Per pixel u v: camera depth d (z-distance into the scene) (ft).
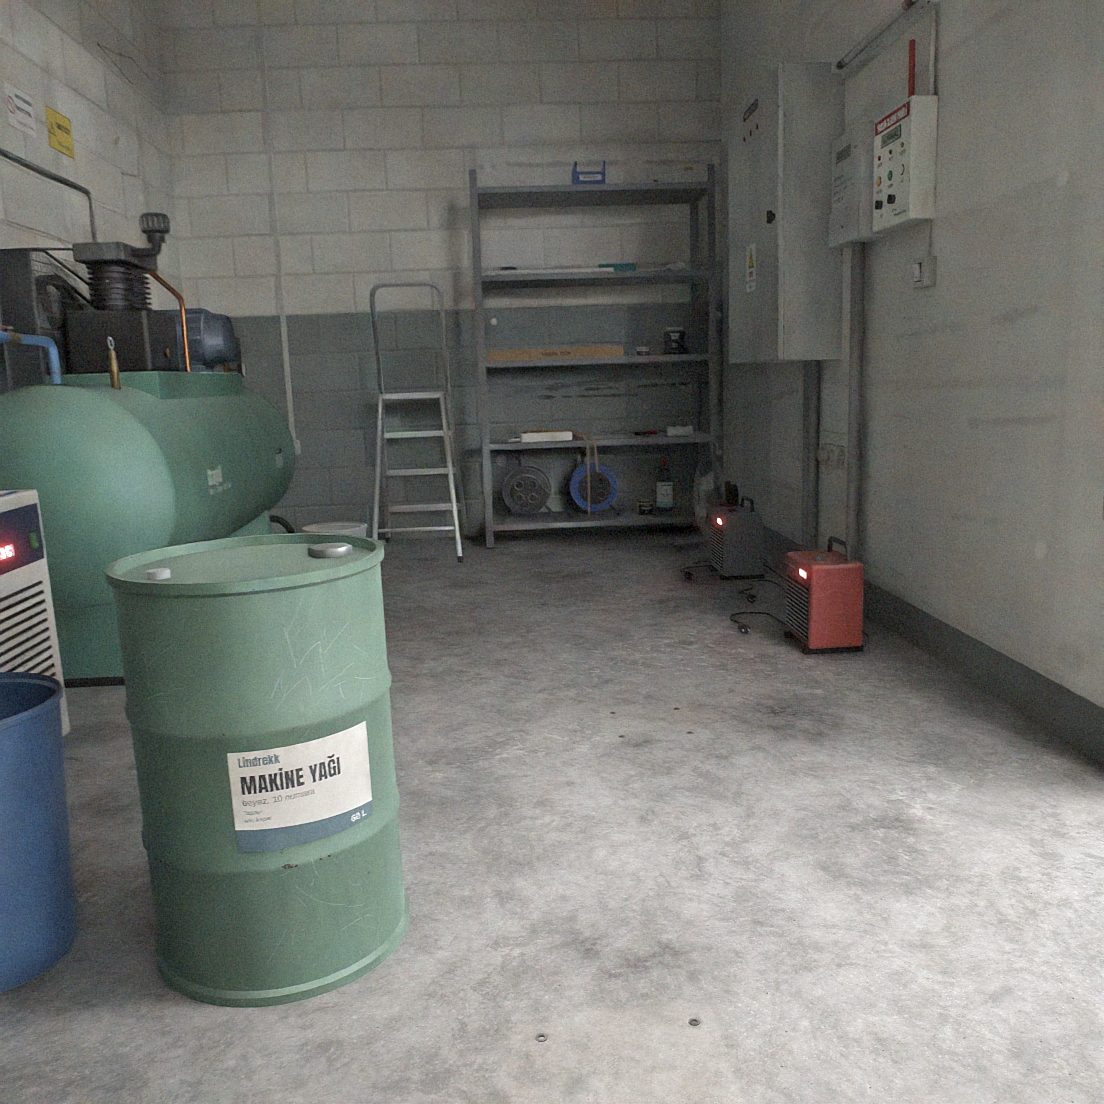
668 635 9.903
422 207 15.686
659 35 15.408
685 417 16.608
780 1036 3.840
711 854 5.344
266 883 4.064
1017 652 7.330
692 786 6.243
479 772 6.593
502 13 15.203
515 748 7.003
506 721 7.567
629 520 15.417
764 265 11.094
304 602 3.950
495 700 8.076
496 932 4.658
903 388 9.191
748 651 9.228
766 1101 3.493
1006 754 6.548
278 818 4.027
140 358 9.274
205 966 4.163
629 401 16.487
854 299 9.863
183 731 3.929
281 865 4.054
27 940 4.317
